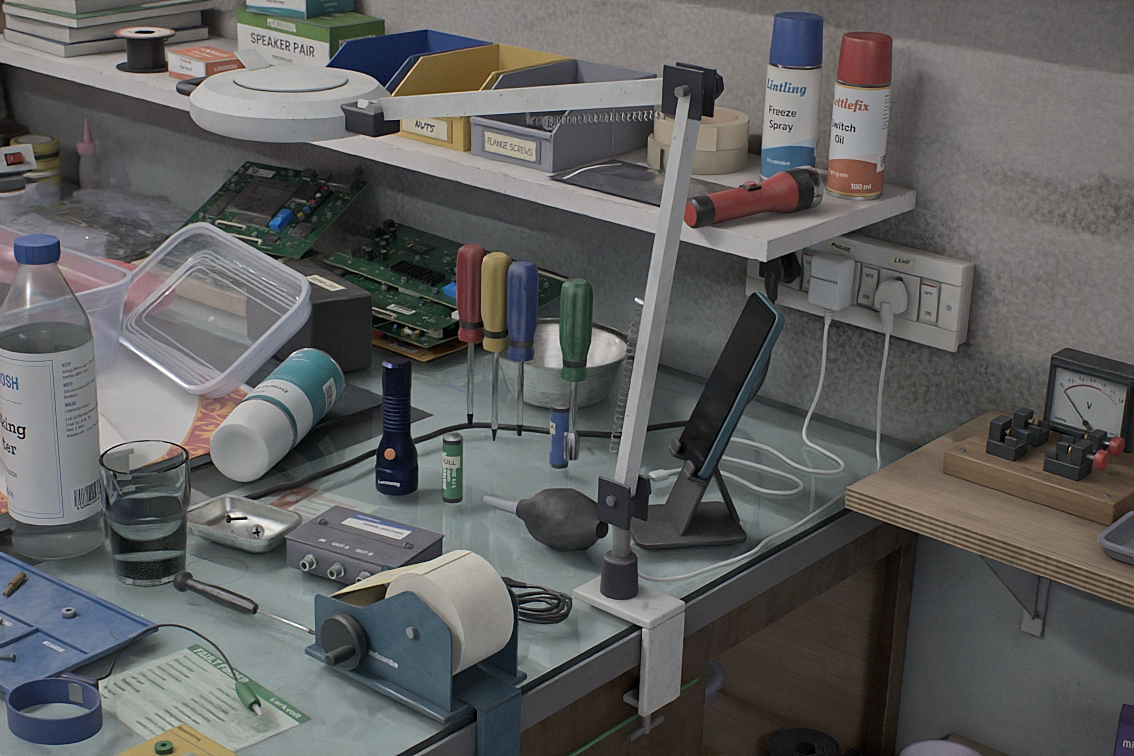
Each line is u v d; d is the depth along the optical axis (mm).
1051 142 1669
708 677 2094
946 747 1792
